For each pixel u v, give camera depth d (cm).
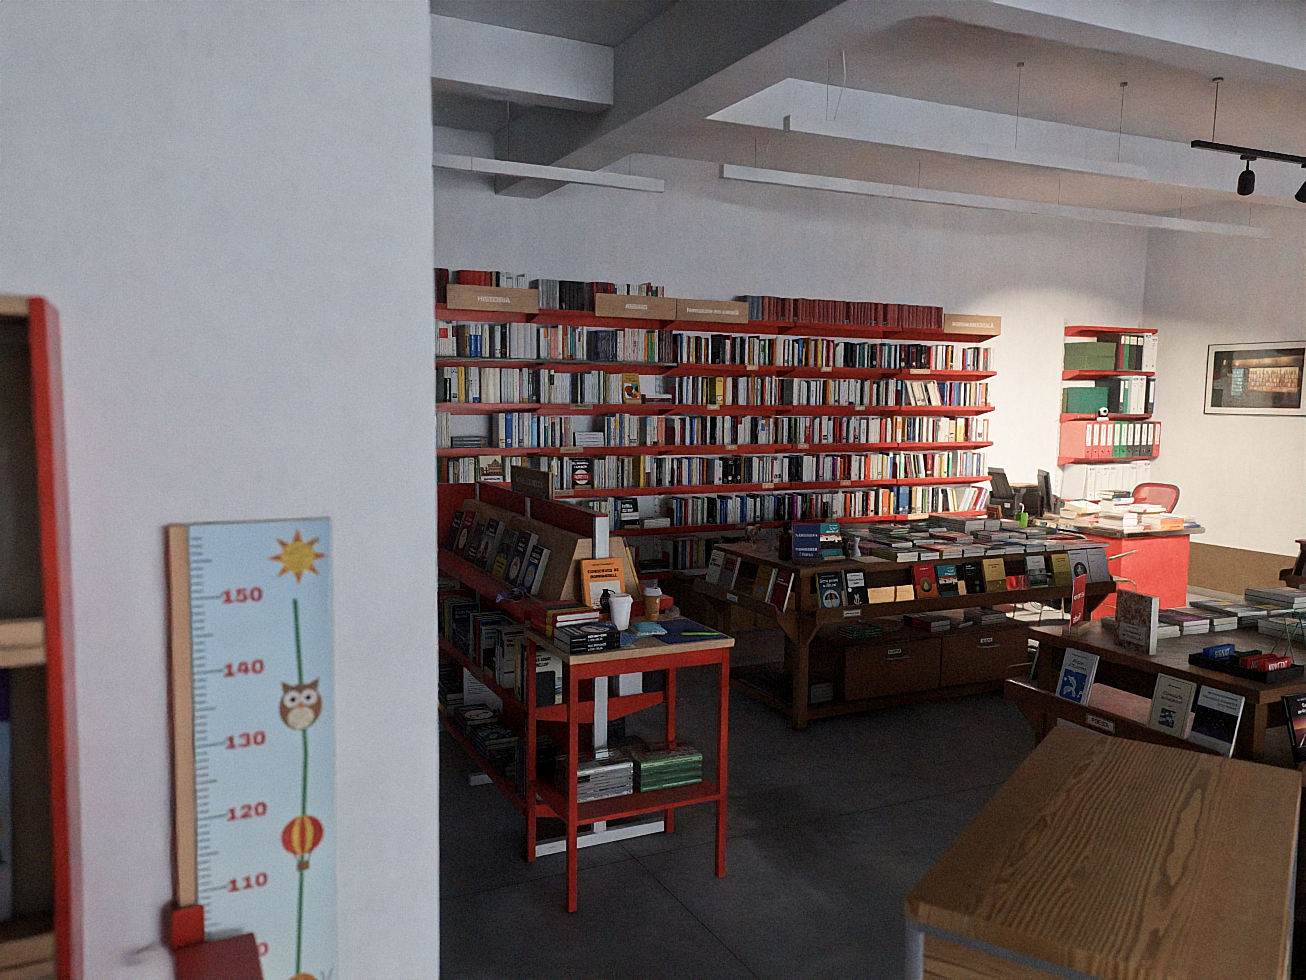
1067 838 188.4
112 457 132.4
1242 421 907.1
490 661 442.5
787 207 805.6
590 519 403.7
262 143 136.7
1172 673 350.4
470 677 498.6
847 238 833.5
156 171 131.6
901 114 601.9
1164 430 974.8
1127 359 951.4
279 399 140.5
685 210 766.6
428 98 145.5
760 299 776.9
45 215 126.9
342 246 142.2
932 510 871.5
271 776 143.5
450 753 508.5
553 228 722.3
